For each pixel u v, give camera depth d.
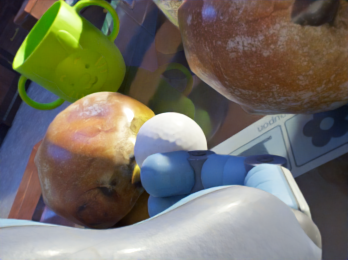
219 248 0.072
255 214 0.079
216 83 0.170
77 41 0.365
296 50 0.144
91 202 0.265
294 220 0.084
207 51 0.158
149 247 0.069
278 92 0.157
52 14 0.409
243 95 0.165
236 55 0.151
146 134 0.231
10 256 0.059
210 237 0.073
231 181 0.128
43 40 0.351
